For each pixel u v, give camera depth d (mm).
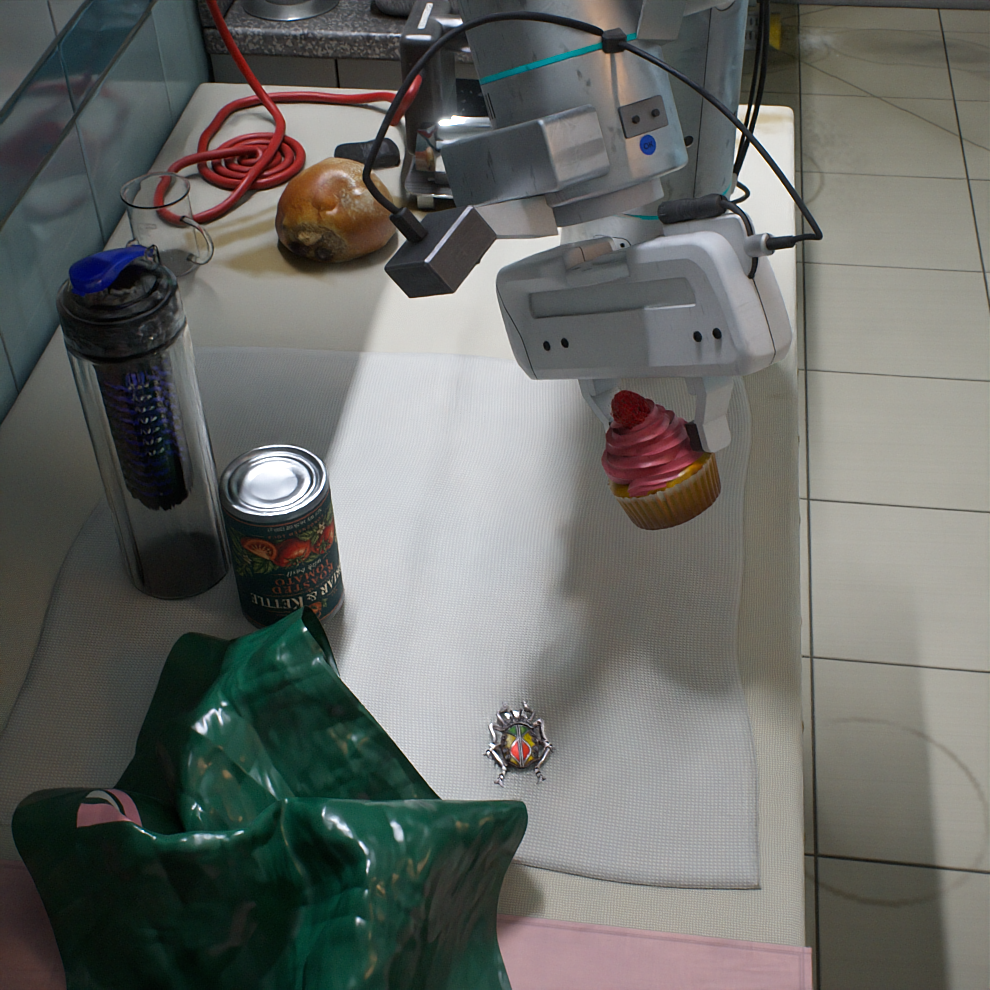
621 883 809
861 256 2641
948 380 2380
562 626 945
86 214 1257
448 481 1048
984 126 2954
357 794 830
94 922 759
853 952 1657
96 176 1271
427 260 744
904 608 2028
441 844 751
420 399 1115
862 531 2139
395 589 974
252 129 1421
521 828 780
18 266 1138
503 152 779
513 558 991
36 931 798
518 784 858
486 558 992
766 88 3095
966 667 1949
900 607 2030
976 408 2328
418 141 1278
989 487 2197
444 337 1172
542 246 1261
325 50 1490
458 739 883
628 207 802
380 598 968
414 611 959
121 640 948
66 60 1194
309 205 1229
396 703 904
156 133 1403
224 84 1489
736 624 942
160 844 731
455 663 926
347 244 1235
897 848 1752
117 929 754
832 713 1900
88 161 1252
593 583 972
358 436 1087
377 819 750
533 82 773
